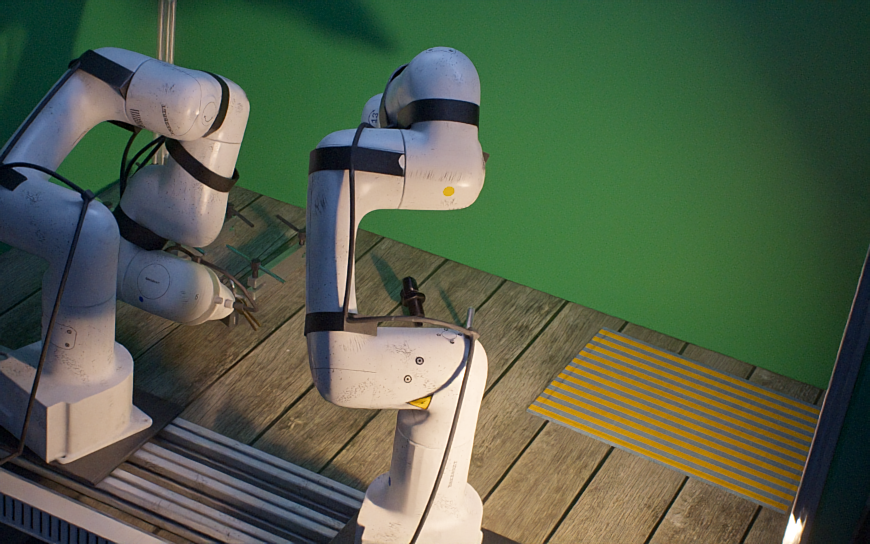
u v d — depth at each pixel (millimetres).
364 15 2300
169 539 1802
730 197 2167
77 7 2242
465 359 1614
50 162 1856
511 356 2202
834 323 2176
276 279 2202
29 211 1767
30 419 1826
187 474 1854
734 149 2137
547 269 2339
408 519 1694
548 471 1991
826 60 2034
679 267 2244
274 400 2050
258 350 2142
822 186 2104
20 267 2247
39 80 2217
